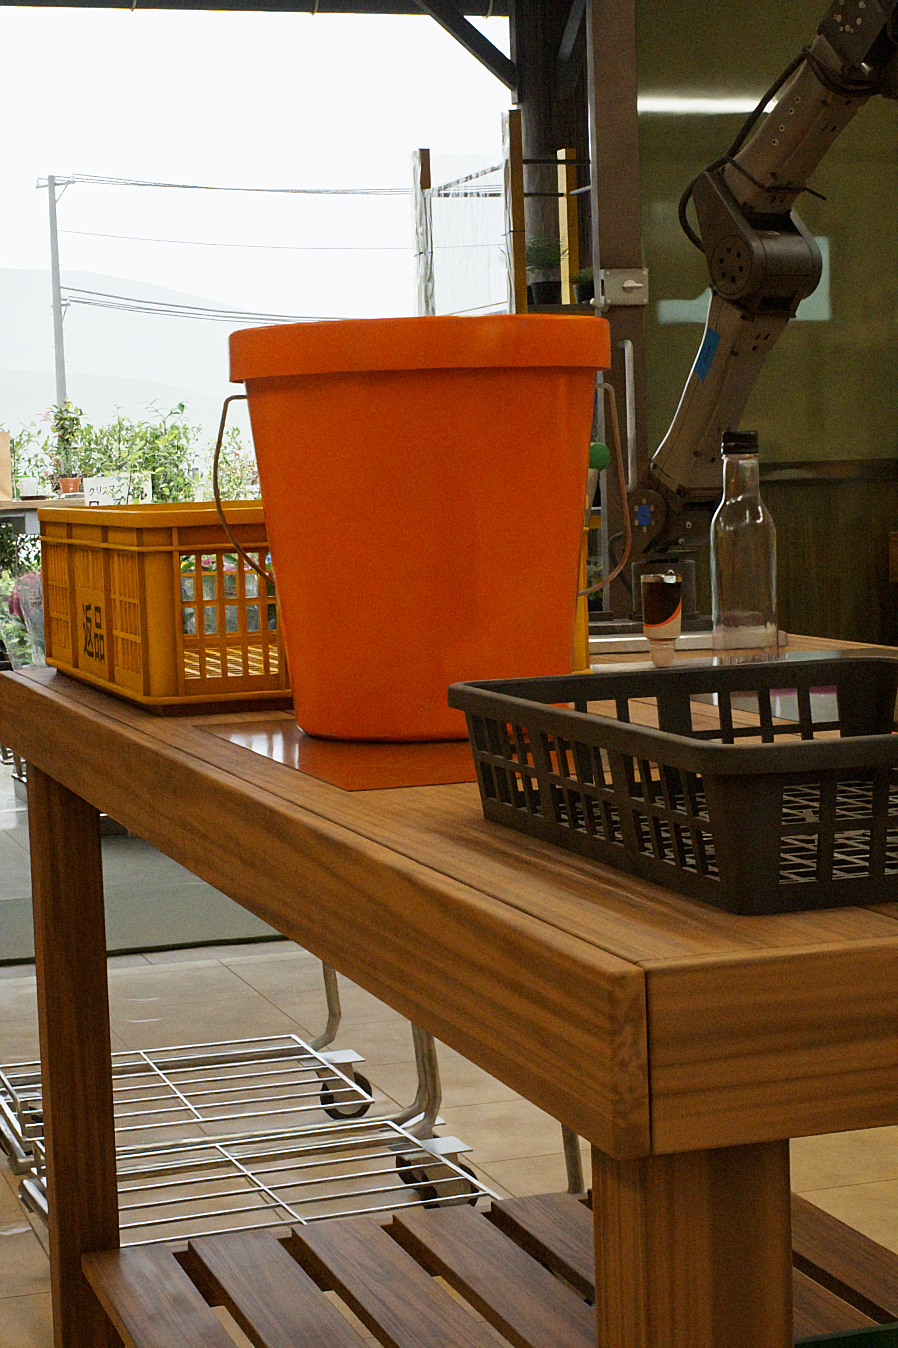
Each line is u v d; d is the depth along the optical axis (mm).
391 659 1659
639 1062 919
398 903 1165
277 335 1643
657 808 1075
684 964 923
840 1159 3381
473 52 7935
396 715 1666
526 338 1628
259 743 1703
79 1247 2413
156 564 1912
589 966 932
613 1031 915
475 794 1411
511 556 1659
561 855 1185
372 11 8443
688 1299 954
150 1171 2971
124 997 4587
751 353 2349
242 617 1931
